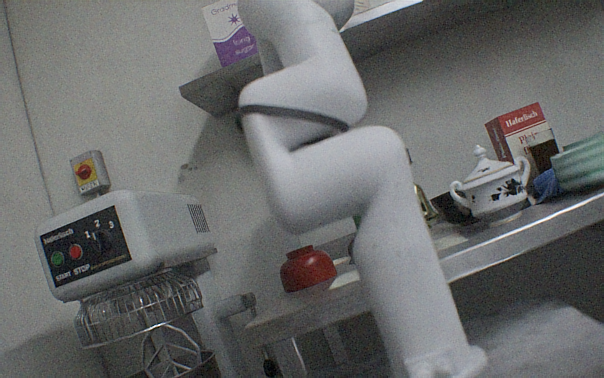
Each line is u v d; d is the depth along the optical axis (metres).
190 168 1.511
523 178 0.849
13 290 1.243
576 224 0.706
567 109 1.360
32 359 1.208
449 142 1.406
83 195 1.560
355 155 0.543
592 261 1.328
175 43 1.540
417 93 1.426
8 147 1.443
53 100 1.595
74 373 1.356
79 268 0.955
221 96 1.323
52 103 1.595
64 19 1.607
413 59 1.432
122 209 0.953
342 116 0.590
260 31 0.666
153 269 0.973
